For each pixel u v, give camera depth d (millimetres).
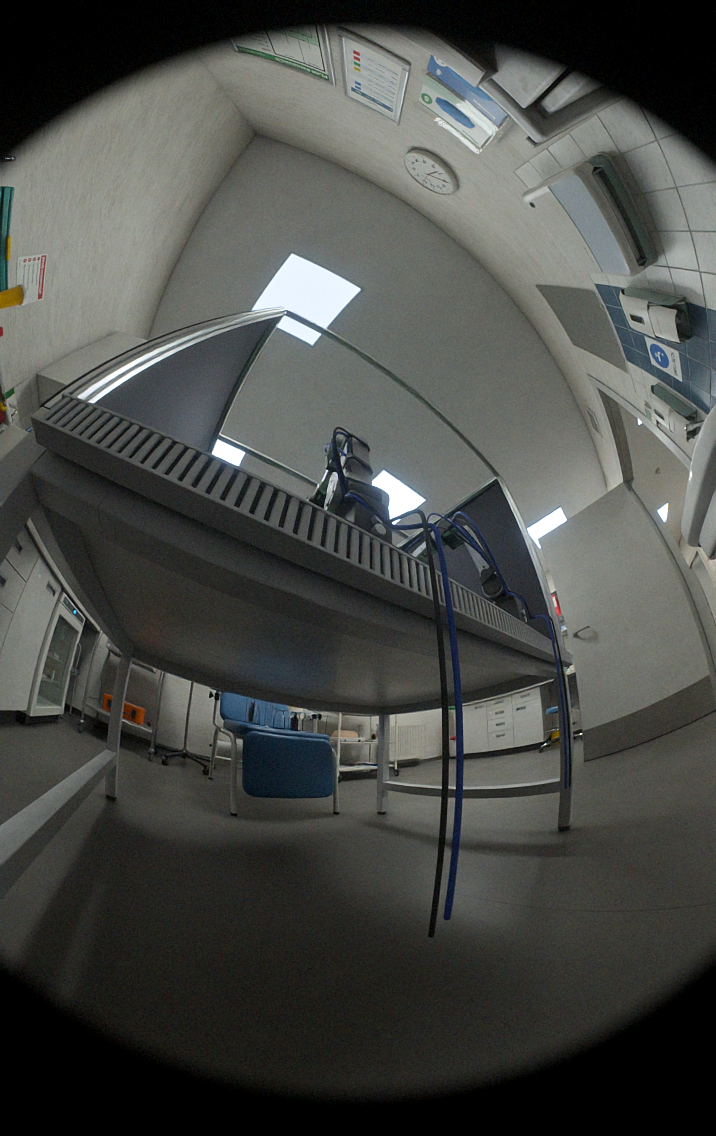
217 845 440
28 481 91
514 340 1216
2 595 318
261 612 380
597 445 1656
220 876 275
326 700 1204
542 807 640
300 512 223
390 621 285
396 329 1328
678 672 675
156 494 161
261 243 695
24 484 86
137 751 1165
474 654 375
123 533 163
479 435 1993
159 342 230
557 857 248
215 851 397
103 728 1228
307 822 862
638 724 801
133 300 618
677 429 339
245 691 1023
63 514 136
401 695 1012
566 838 317
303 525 215
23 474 82
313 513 232
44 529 149
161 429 492
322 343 1435
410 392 1029
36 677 531
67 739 599
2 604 321
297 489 2601
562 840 318
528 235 276
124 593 374
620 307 253
